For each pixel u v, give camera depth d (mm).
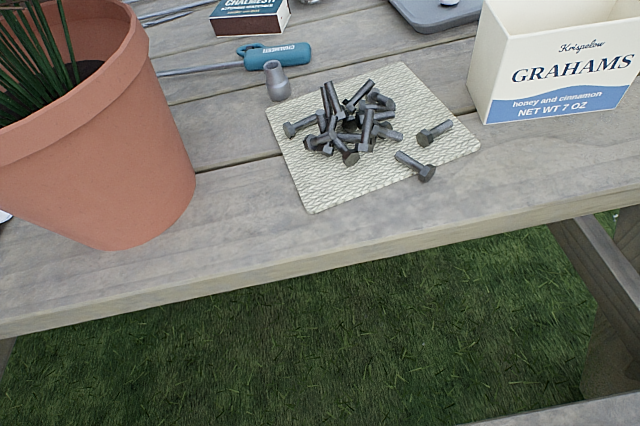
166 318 1117
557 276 1006
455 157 356
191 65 549
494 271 1045
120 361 1056
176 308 1132
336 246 320
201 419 931
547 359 891
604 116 362
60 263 357
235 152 415
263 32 566
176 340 1069
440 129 365
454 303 1008
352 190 349
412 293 1044
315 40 537
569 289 983
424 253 1113
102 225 307
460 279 1047
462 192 334
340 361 963
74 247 367
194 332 1076
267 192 371
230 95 485
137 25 268
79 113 223
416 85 429
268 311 1079
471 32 486
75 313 337
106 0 301
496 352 918
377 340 981
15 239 387
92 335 1122
